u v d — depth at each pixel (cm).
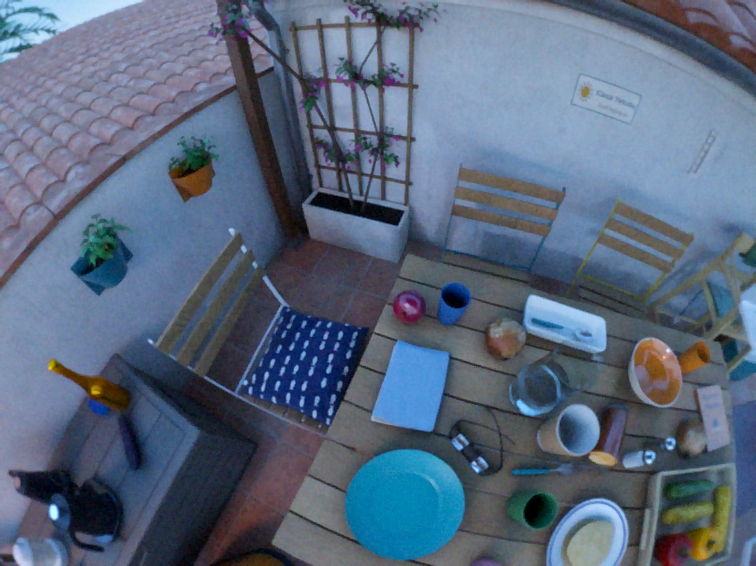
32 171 113.7
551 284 155.7
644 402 43.4
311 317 94.2
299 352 83.6
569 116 92.5
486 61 92.7
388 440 50.6
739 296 55.7
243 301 84.0
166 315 110.3
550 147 106.0
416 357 60.4
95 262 71.7
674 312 125.6
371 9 85.6
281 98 134.0
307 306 157.3
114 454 57.7
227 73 220.2
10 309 44.6
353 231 168.2
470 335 64.9
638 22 45.7
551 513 30.9
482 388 56.1
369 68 114.1
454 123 118.6
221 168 122.1
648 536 22.8
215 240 131.2
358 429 52.5
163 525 52.3
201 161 100.7
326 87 125.8
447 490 40.5
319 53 116.0
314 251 184.1
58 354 61.4
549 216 92.3
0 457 31.5
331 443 50.6
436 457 44.5
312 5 96.8
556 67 81.7
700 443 29.8
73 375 52.4
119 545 37.7
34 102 154.8
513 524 35.7
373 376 60.1
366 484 42.4
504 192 133.0
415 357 60.4
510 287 72.9
